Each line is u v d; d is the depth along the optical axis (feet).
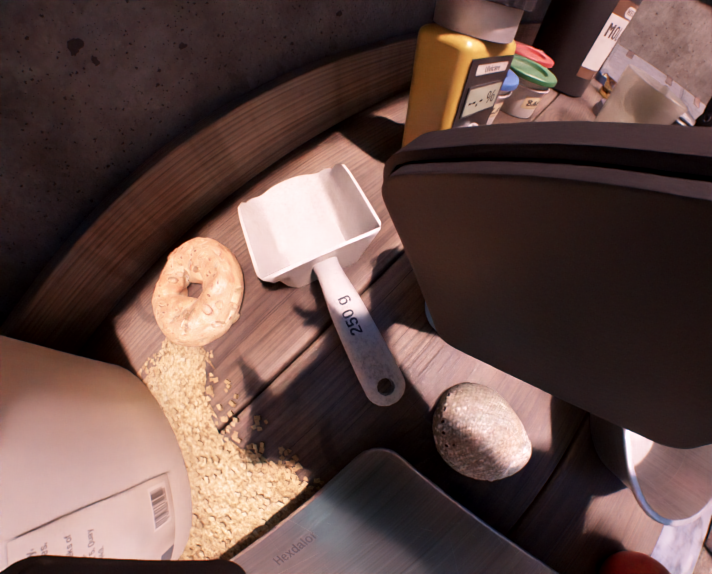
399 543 0.359
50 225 0.356
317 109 0.762
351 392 0.542
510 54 0.410
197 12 0.326
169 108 0.456
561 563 0.329
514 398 0.525
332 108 0.806
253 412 0.519
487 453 0.413
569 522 0.376
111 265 0.525
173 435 0.469
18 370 0.188
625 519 0.347
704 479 0.239
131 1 0.221
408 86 0.997
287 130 0.740
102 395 0.339
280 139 0.747
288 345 0.580
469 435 0.435
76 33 0.191
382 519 0.383
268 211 0.713
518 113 0.935
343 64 0.677
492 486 0.445
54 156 0.291
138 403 0.429
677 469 0.305
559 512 0.393
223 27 0.396
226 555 0.363
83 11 0.176
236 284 0.562
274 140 0.732
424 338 0.588
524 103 0.872
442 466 0.473
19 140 0.214
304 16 0.508
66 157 0.315
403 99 0.972
